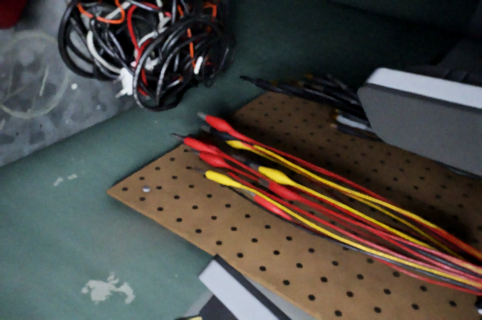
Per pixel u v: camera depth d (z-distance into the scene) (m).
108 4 0.526
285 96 0.713
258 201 0.458
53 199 0.489
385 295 0.410
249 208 0.485
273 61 0.864
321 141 0.613
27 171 0.522
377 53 0.953
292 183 0.456
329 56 0.914
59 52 0.514
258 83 0.663
